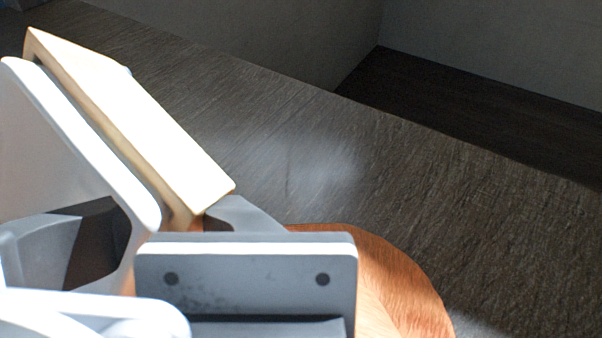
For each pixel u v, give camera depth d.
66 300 0.068
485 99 1.837
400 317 0.241
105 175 0.131
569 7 1.643
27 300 0.067
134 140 0.140
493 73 1.940
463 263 0.274
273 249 0.083
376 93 1.828
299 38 1.364
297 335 0.079
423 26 1.969
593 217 0.307
